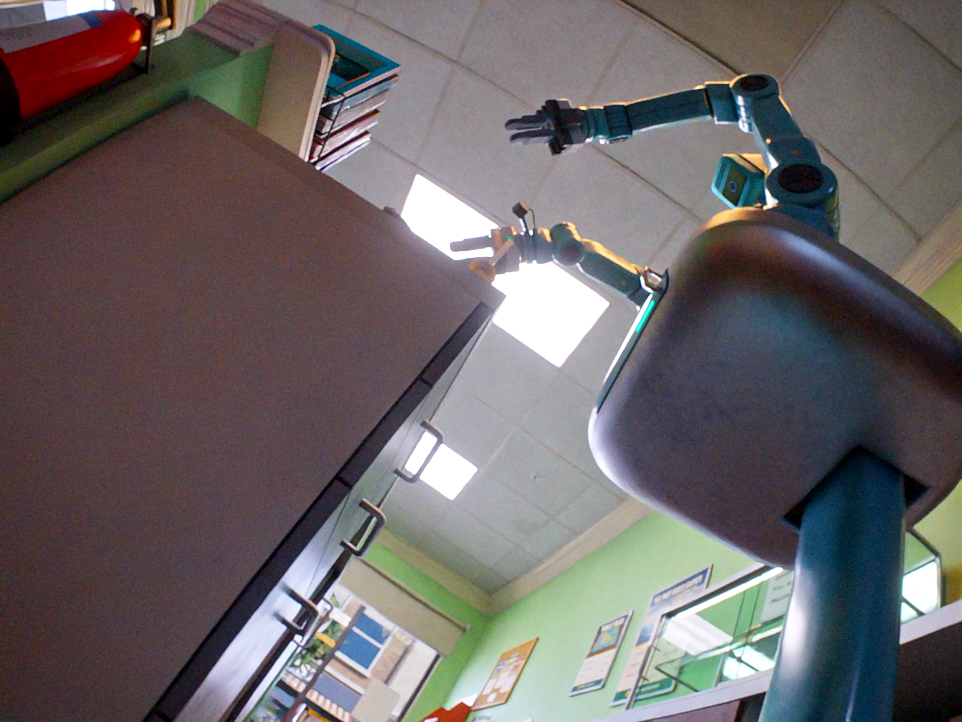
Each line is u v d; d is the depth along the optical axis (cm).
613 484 376.1
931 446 57.5
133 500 45.3
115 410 48.8
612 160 246.1
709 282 61.9
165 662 39.2
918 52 156.0
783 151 78.7
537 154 260.5
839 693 43.7
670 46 203.0
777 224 58.9
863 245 213.8
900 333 54.6
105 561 41.4
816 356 59.3
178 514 46.4
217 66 78.6
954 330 55.6
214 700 54.7
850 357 57.5
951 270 184.4
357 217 74.5
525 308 320.8
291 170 75.1
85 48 55.7
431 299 71.2
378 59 116.0
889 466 63.1
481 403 384.1
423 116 272.7
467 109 260.6
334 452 55.6
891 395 57.1
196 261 61.4
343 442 56.5
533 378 349.9
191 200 65.9
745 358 63.8
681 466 78.4
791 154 77.6
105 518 43.3
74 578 39.3
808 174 72.1
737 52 192.4
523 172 269.6
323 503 52.6
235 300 60.6
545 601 432.2
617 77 221.3
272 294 62.9
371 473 62.2
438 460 447.7
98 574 40.5
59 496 42.3
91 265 55.6
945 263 187.5
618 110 105.1
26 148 56.2
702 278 62.4
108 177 62.9
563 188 265.7
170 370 53.3
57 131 59.6
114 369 50.8
